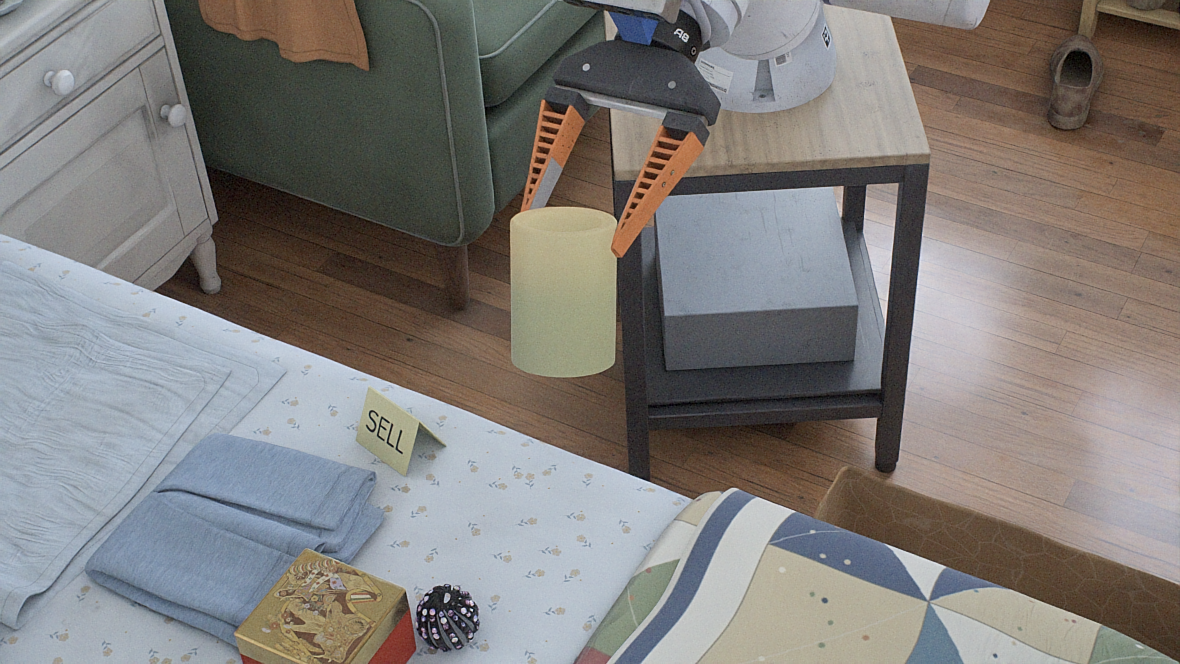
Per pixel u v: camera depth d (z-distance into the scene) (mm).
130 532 1485
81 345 1704
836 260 2295
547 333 1199
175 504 1505
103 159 2358
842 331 2257
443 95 2313
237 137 2582
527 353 1213
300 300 2674
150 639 1434
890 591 1407
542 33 2497
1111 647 1359
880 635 1376
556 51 2622
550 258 1181
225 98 2541
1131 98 2971
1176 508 2273
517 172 2573
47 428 1621
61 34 2209
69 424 1624
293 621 1340
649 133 2031
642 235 2514
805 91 2051
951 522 1918
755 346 2270
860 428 2410
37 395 1656
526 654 1407
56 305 1757
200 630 1440
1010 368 2486
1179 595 1809
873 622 1386
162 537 1485
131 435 1609
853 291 2246
